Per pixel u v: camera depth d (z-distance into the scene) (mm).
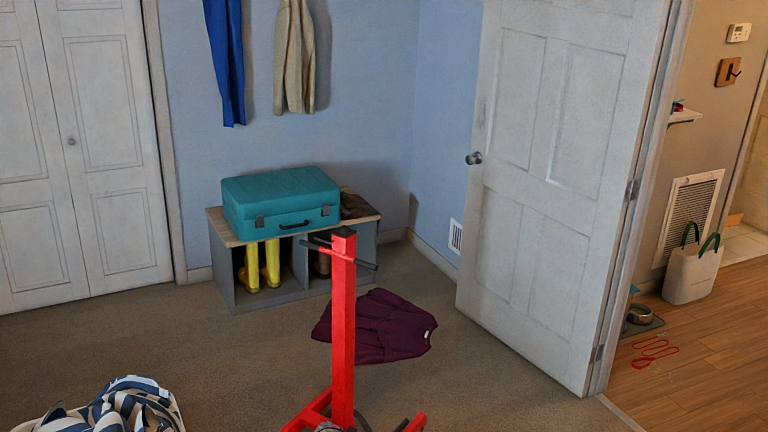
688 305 3830
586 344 2948
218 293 3787
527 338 3264
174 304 3672
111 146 3404
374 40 3776
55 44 3100
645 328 3598
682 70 3292
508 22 2895
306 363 3244
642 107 2448
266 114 3666
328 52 3681
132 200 3568
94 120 3315
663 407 3037
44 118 3208
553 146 2853
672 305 3821
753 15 3360
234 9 3276
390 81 3930
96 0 3102
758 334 3585
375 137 4042
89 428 2313
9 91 3095
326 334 3423
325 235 4161
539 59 2806
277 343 3381
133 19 3205
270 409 2946
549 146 2863
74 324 3475
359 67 3803
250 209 3308
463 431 2860
